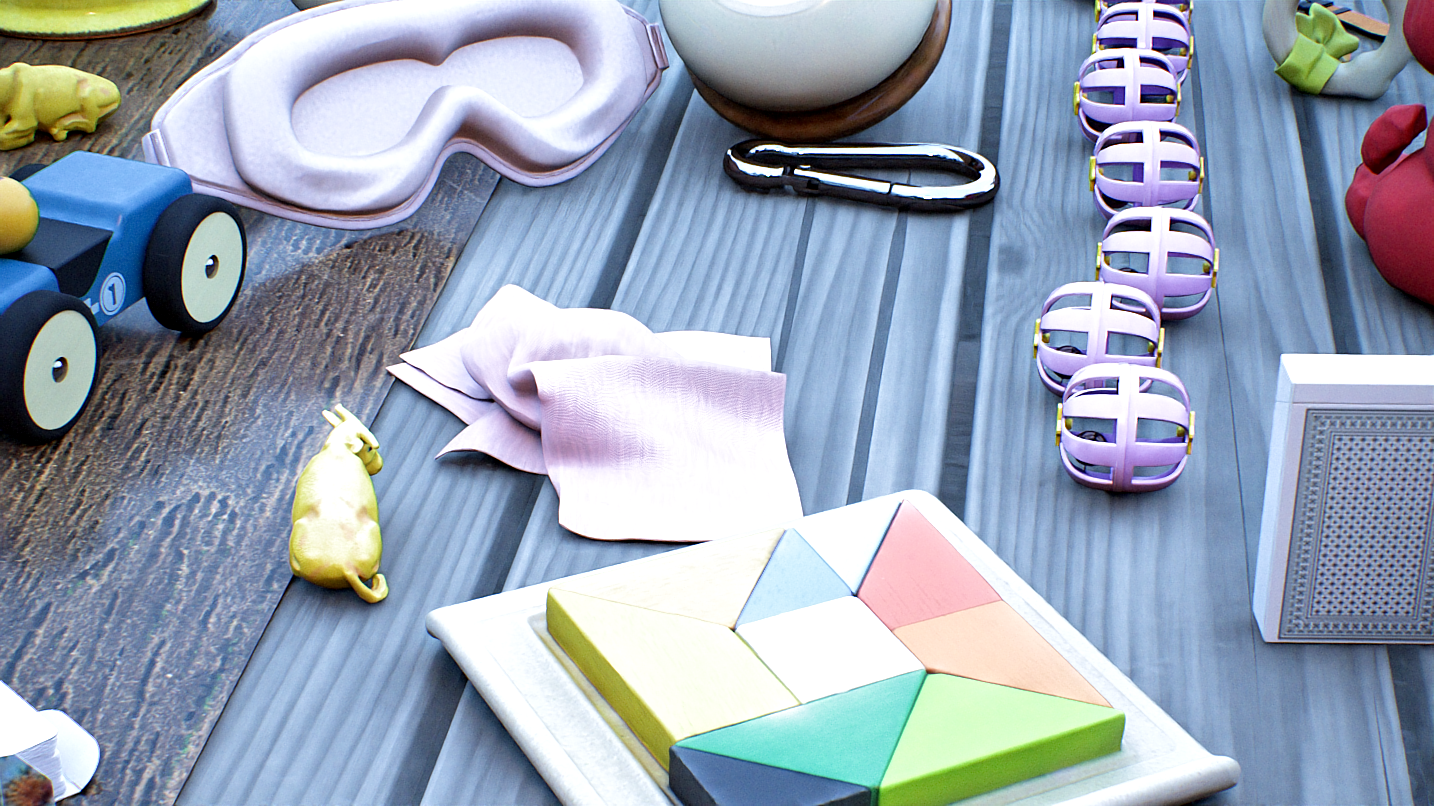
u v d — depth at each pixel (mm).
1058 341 1056
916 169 1208
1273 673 847
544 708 790
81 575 881
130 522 912
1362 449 828
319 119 1117
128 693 820
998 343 1053
